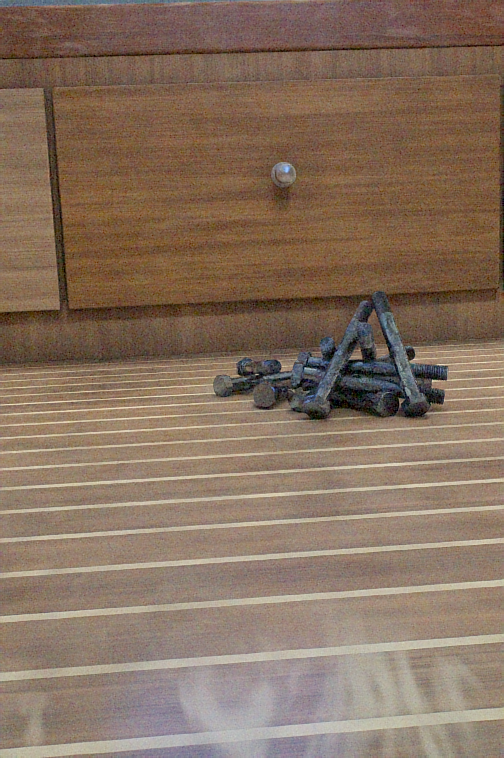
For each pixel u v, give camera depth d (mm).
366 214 1268
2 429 826
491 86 1253
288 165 1218
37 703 333
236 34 1225
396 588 425
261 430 776
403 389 812
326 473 630
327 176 1255
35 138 1214
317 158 1250
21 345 1275
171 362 1218
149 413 872
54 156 1236
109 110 1216
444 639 370
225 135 1234
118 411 888
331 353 861
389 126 1251
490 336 1330
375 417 810
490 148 1267
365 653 361
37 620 406
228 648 371
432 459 656
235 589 432
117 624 398
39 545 506
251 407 880
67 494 605
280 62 1240
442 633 376
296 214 1260
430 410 830
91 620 403
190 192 1243
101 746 303
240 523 530
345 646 368
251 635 382
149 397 959
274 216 1258
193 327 1291
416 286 1292
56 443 759
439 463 644
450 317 1320
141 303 1263
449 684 334
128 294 1260
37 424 842
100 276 1252
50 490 617
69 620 404
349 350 846
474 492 571
